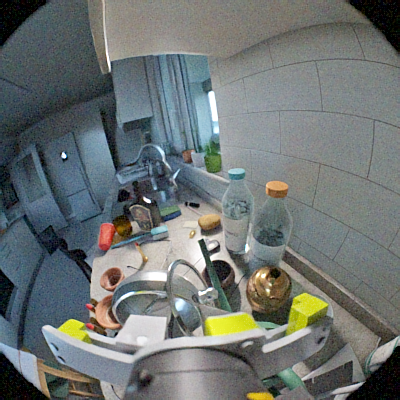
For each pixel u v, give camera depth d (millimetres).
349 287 175
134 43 156
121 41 136
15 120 948
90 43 670
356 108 107
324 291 236
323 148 197
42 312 733
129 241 544
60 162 1991
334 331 138
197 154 709
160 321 63
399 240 71
